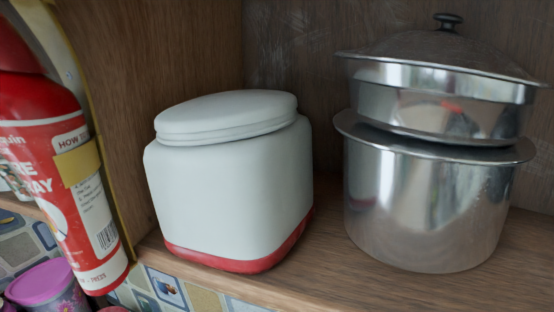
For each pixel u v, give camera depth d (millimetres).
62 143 181
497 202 251
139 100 262
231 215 239
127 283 915
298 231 311
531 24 271
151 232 331
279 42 376
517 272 295
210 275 282
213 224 247
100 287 254
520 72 201
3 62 153
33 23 175
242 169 219
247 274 276
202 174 222
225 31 346
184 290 788
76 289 1018
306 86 404
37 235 977
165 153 224
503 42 296
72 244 219
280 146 244
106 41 203
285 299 264
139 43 234
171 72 290
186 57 302
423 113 209
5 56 153
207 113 212
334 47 362
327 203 389
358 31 342
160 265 301
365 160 254
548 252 324
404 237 267
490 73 172
